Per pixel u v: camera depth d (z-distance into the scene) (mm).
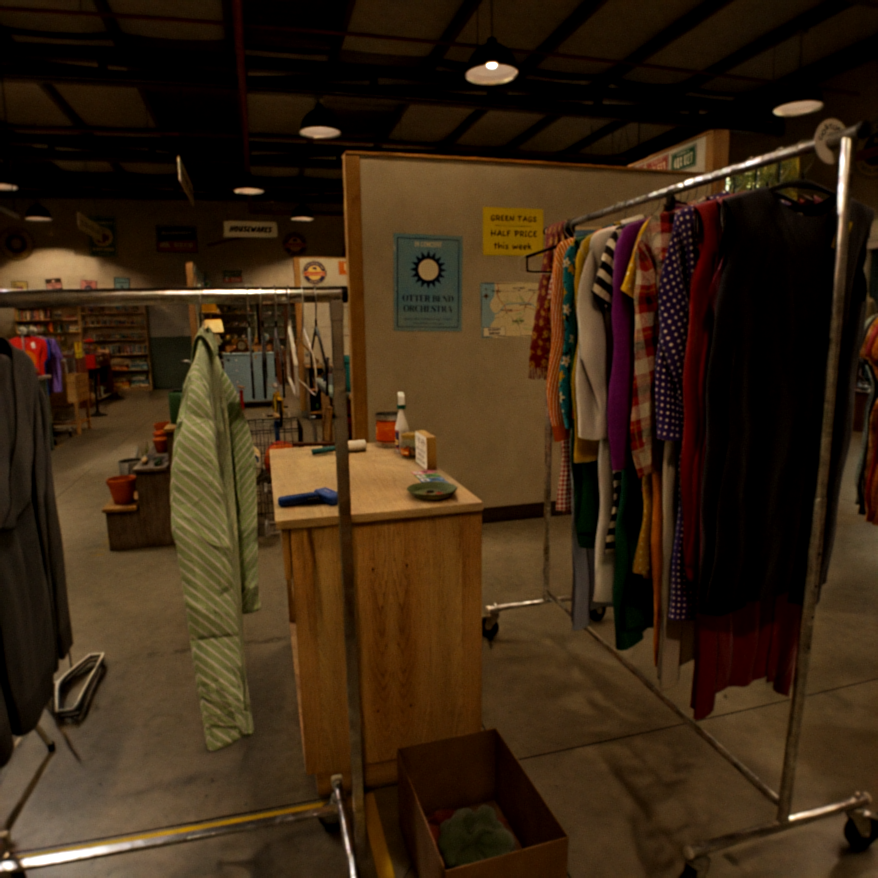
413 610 1812
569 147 11939
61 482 5754
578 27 6731
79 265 14046
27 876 1542
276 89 7402
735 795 1796
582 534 2080
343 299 1257
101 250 14108
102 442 7818
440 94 7917
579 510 2068
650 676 2437
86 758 1998
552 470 4463
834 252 1271
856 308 1406
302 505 1790
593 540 2103
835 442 1447
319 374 9605
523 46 7417
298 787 1871
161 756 2011
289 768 1955
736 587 1453
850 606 2980
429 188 3916
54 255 13879
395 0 6329
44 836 1674
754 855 1582
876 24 6781
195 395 998
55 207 13726
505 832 1522
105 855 1475
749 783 1842
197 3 6282
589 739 2071
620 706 2249
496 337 4191
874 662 2478
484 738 1760
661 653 1720
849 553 3665
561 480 2212
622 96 8547
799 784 1828
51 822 1725
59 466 6448
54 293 1120
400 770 1653
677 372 1500
